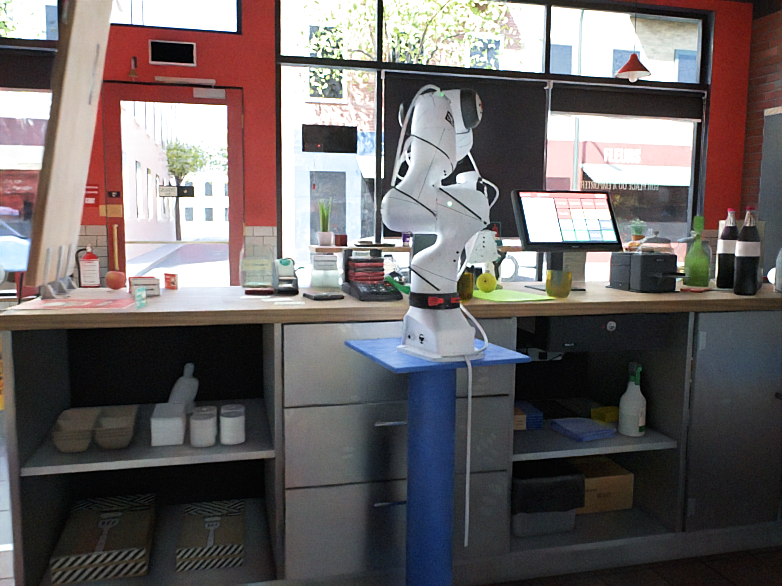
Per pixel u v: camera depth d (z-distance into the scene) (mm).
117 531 1995
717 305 2102
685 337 2135
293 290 2134
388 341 1695
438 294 1534
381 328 1859
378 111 5354
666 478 2240
